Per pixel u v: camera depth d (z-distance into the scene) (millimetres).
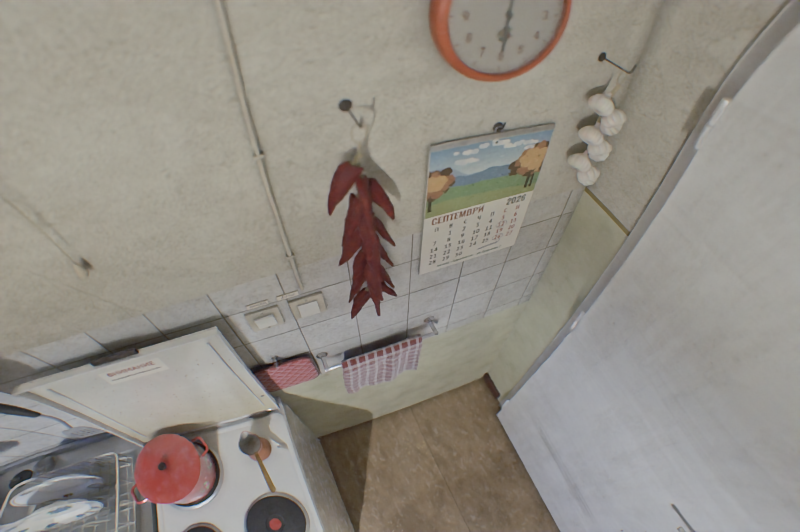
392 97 565
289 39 435
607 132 703
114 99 394
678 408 769
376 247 708
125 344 759
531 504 1663
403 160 675
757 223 512
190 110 454
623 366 940
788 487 577
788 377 525
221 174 553
